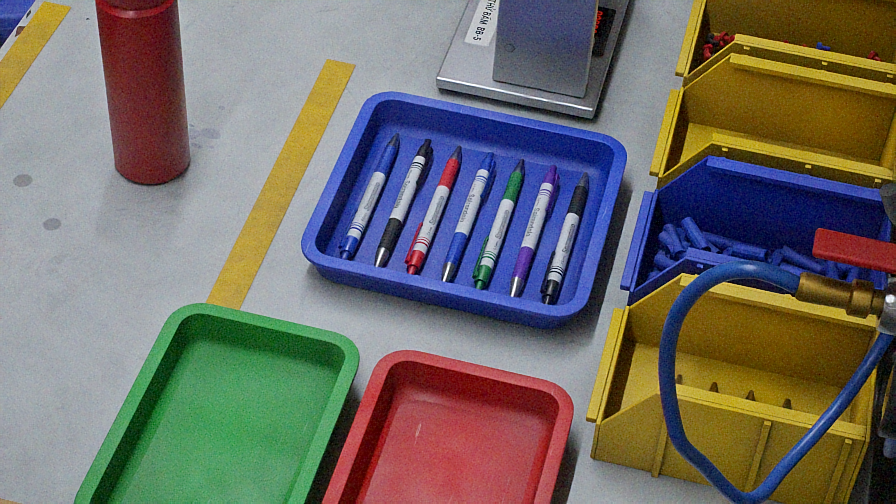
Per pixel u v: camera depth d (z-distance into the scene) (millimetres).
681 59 1301
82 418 1069
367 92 1308
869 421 1002
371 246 1184
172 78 1165
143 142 1191
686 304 758
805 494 1038
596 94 1295
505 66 1287
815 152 1278
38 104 1279
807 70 1234
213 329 1105
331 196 1180
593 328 1145
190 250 1178
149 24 1120
